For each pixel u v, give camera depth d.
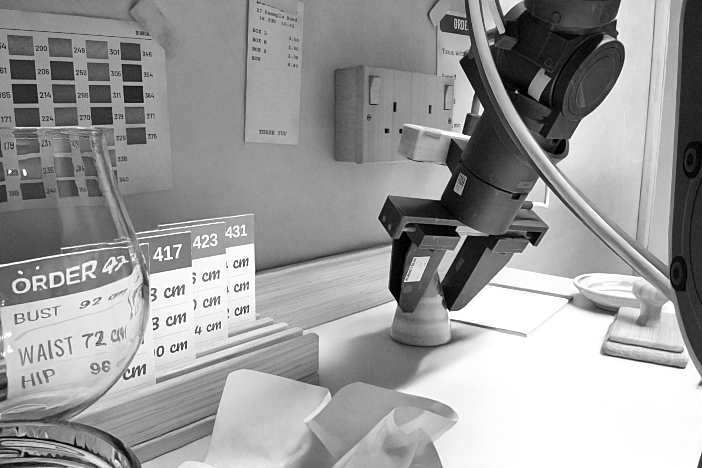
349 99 0.521
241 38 0.449
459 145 0.453
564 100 0.361
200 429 0.331
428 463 0.225
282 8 0.472
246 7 0.449
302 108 0.506
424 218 0.415
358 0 0.540
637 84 1.194
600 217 0.168
